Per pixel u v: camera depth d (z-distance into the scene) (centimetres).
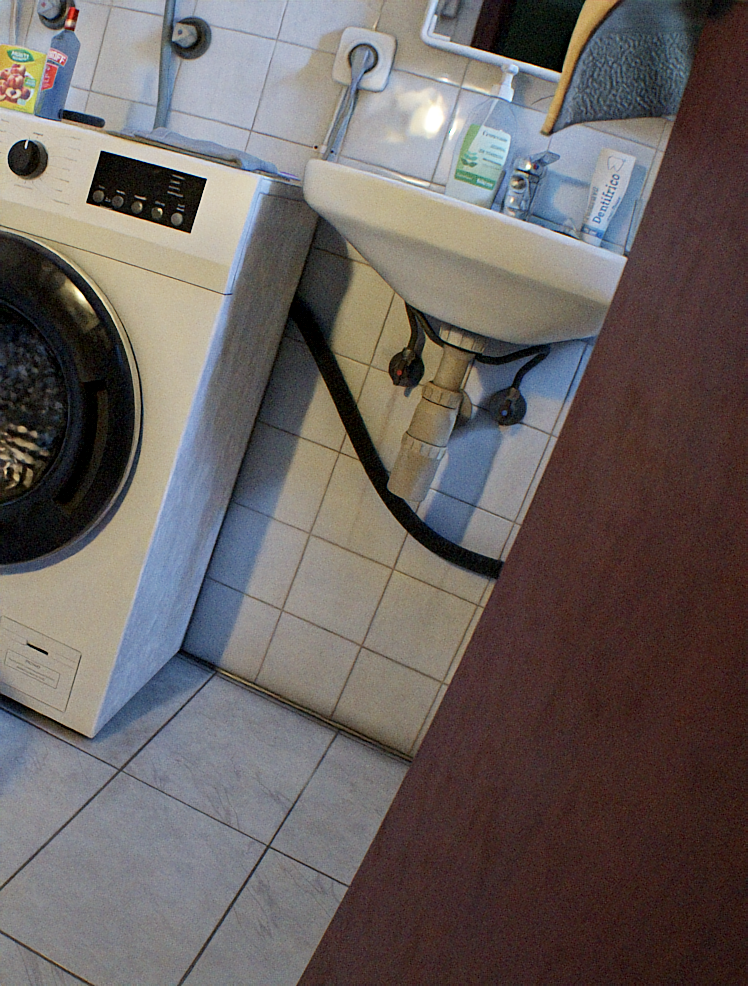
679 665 32.7
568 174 133.1
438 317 123.1
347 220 117.1
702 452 35.5
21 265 128.2
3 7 167.1
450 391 130.7
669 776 30.8
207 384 131.1
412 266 117.2
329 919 128.2
